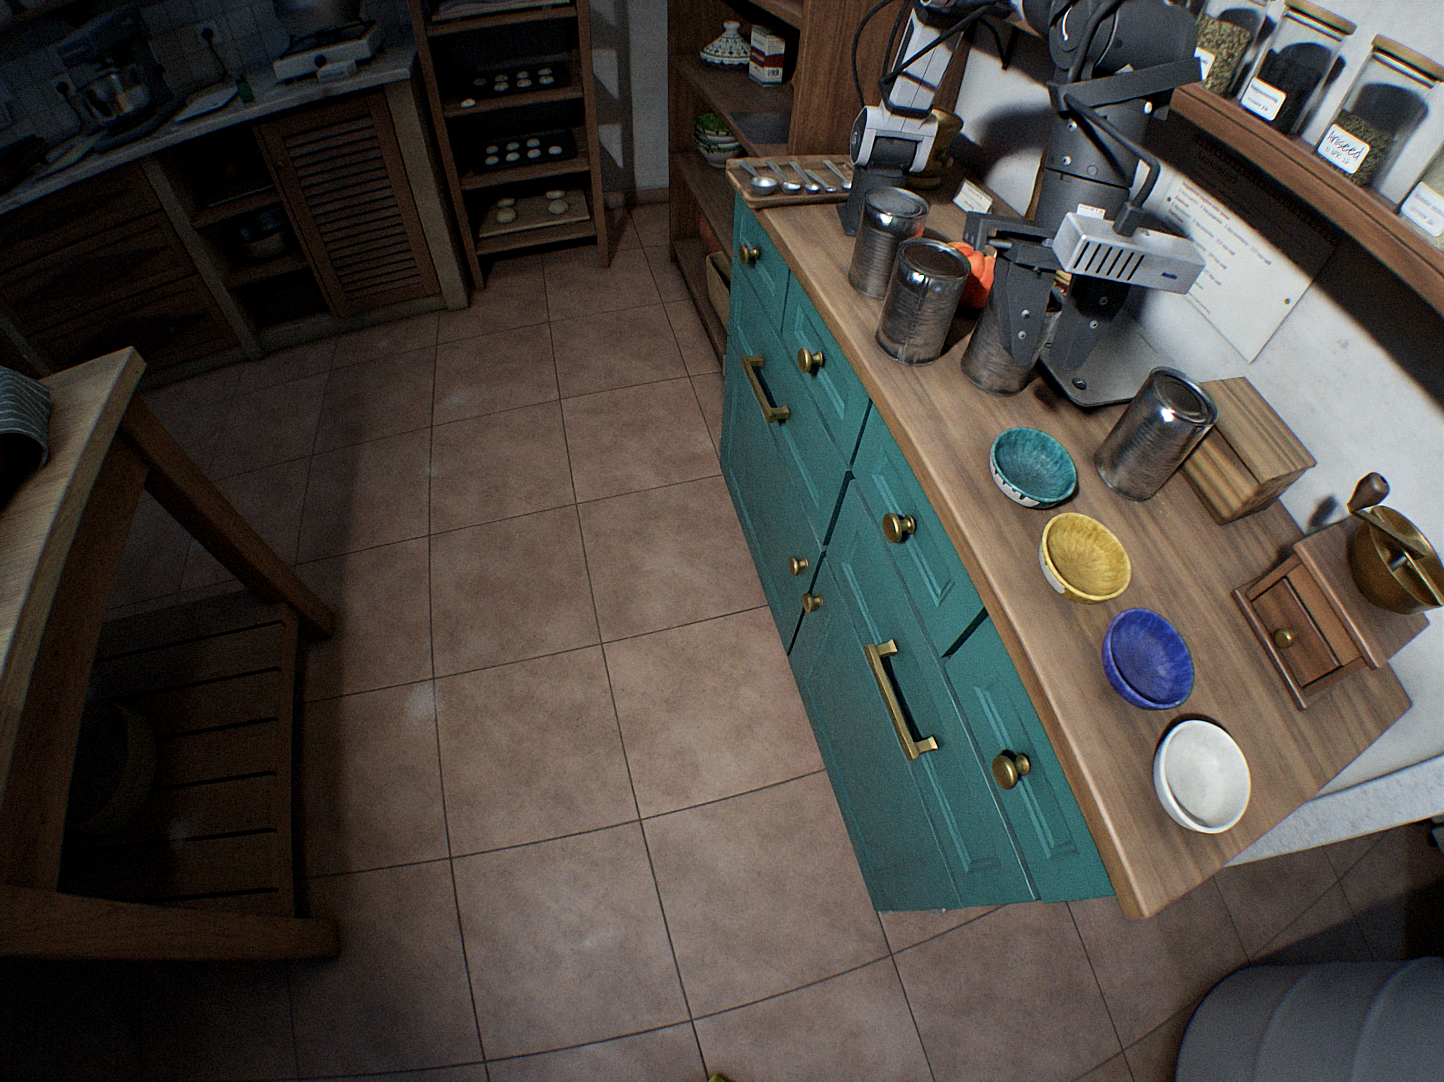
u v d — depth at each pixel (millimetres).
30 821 426
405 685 1283
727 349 1232
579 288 2133
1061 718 416
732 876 1105
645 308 2072
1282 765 388
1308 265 458
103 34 984
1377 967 623
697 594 1456
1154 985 952
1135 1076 849
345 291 1832
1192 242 592
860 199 746
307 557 1452
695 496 1618
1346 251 417
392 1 1537
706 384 1861
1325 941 956
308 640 1311
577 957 999
